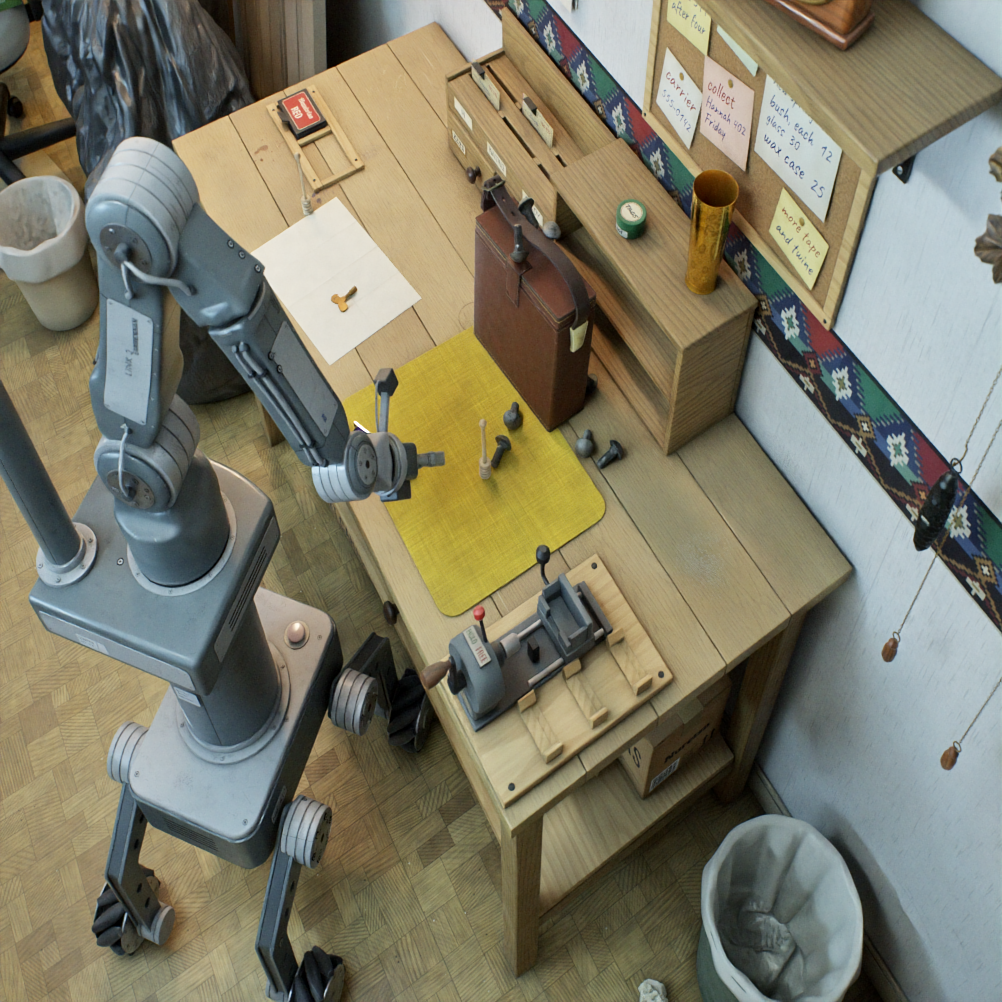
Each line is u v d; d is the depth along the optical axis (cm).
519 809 137.7
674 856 210.9
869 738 169.9
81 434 267.5
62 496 257.7
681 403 159.0
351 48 290.1
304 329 181.5
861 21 106.9
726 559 156.9
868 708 167.1
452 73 195.0
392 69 218.8
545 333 157.0
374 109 212.1
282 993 189.4
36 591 144.8
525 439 168.4
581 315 152.8
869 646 160.6
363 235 193.3
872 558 152.0
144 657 142.2
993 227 93.2
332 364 177.4
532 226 158.8
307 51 250.8
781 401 159.2
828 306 139.0
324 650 183.0
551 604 146.0
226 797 169.4
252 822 167.2
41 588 145.0
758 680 181.5
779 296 150.3
